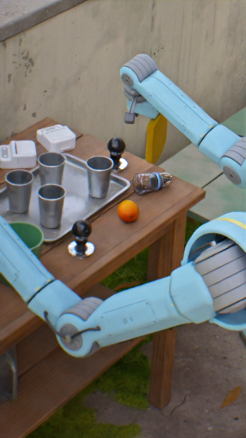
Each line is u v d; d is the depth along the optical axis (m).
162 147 3.433
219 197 4.073
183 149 4.297
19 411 3.341
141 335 2.514
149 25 4.255
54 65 3.883
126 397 3.881
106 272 3.301
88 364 3.520
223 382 3.978
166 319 2.441
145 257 4.489
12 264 2.637
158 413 3.836
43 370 3.483
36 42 3.767
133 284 4.346
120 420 3.796
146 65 3.208
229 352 4.101
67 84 3.975
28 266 2.637
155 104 3.189
